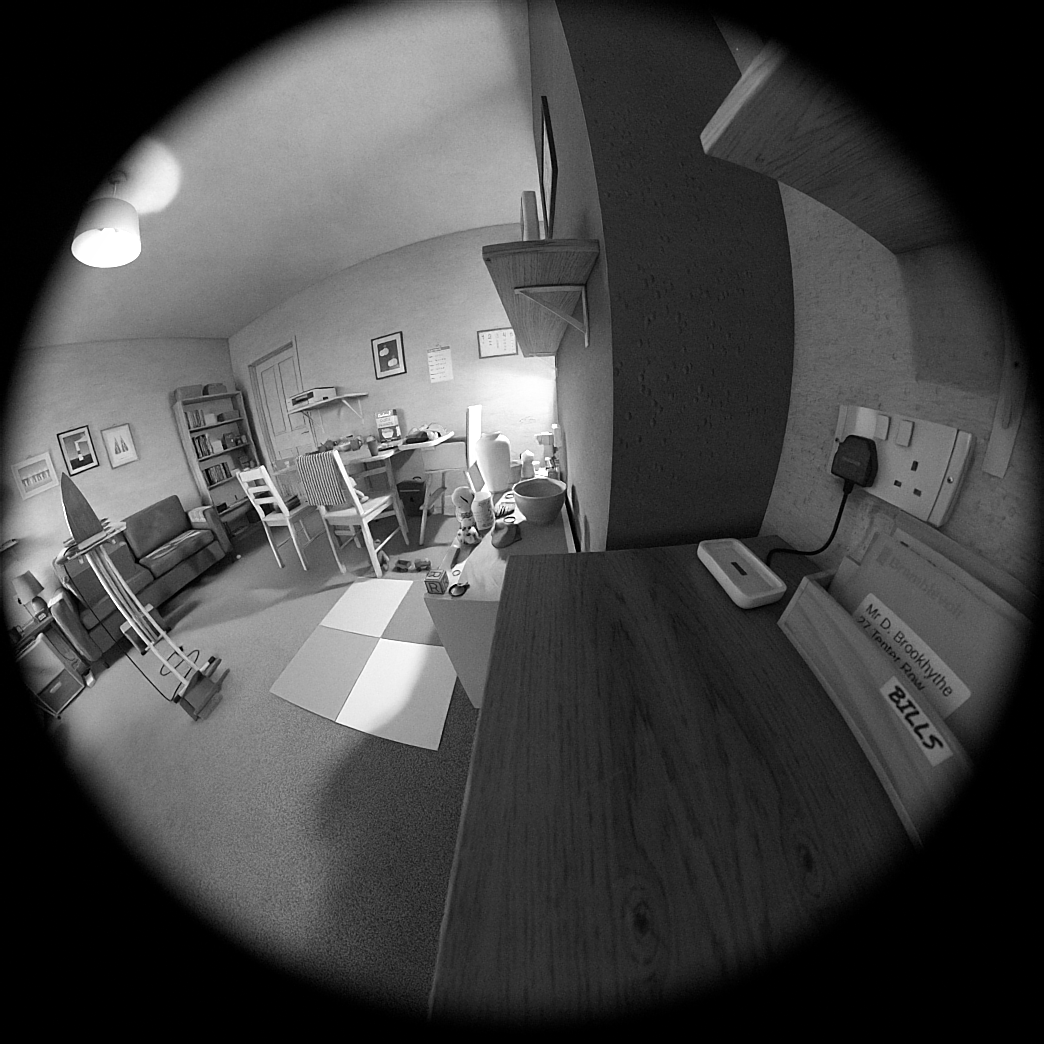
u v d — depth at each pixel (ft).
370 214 3.279
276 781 1.248
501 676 0.565
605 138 0.438
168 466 4.172
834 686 0.288
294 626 3.509
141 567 2.591
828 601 0.370
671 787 0.277
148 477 3.458
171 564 3.246
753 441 0.943
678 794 0.261
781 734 0.282
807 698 0.319
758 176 0.380
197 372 4.751
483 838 0.235
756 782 0.224
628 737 0.391
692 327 0.781
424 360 6.387
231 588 4.261
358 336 6.054
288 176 1.453
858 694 0.218
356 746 1.917
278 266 3.658
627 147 0.449
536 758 0.376
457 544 2.271
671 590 0.773
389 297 5.580
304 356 6.245
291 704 2.193
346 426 7.268
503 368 6.426
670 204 0.557
